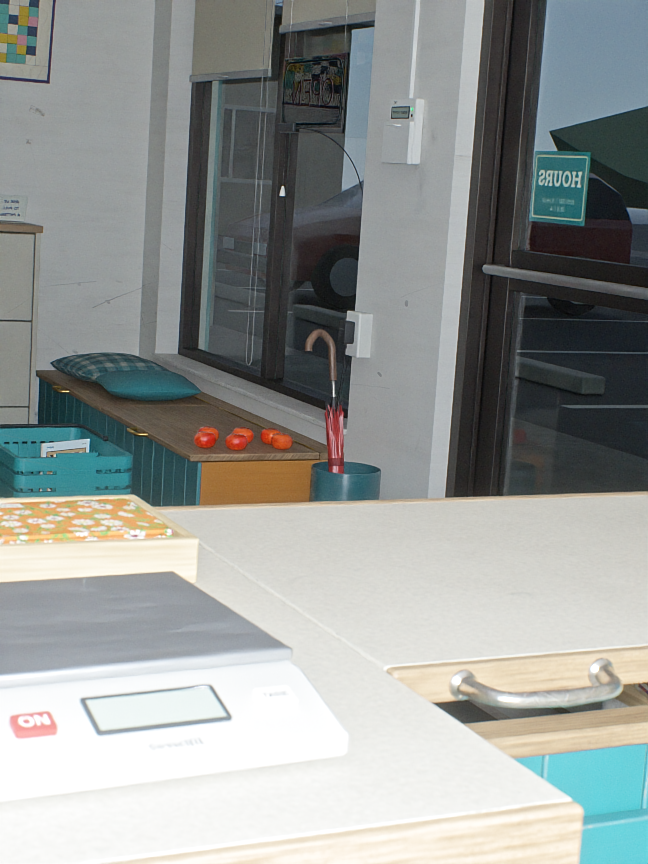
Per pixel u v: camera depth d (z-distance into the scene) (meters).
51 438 4.189
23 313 5.333
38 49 5.776
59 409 5.563
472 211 3.930
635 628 1.148
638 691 2.492
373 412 4.327
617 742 1.221
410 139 4.045
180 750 0.796
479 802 0.803
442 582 1.243
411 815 0.781
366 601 1.172
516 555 1.352
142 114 6.011
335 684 0.975
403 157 4.070
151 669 0.851
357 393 4.416
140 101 5.999
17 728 0.778
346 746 0.841
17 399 5.376
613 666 1.079
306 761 0.843
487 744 0.888
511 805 0.802
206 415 4.994
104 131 5.959
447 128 3.940
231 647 0.884
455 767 0.849
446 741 0.888
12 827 0.736
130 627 0.909
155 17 5.952
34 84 5.815
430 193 4.023
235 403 5.251
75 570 1.149
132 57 5.955
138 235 6.088
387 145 4.150
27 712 0.799
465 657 1.049
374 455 4.324
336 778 0.822
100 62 5.906
